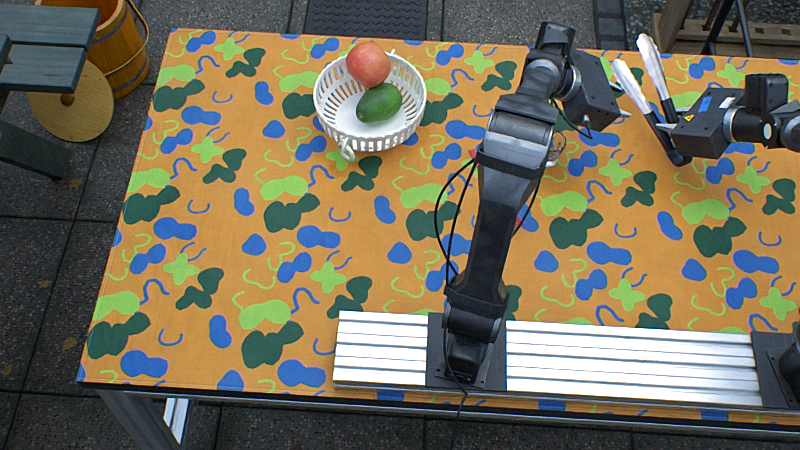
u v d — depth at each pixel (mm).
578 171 1594
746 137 1399
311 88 1694
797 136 1247
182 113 1657
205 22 2771
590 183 1580
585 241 1513
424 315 1433
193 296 1448
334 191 1564
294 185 1570
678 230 1527
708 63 1740
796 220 1541
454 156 1609
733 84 1711
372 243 1506
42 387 2108
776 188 1578
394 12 2808
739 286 1469
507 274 1476
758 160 1612
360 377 1331
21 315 2211
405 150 1615
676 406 1337
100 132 2485
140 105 2585
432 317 1380
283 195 1558
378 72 1563
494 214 1095
